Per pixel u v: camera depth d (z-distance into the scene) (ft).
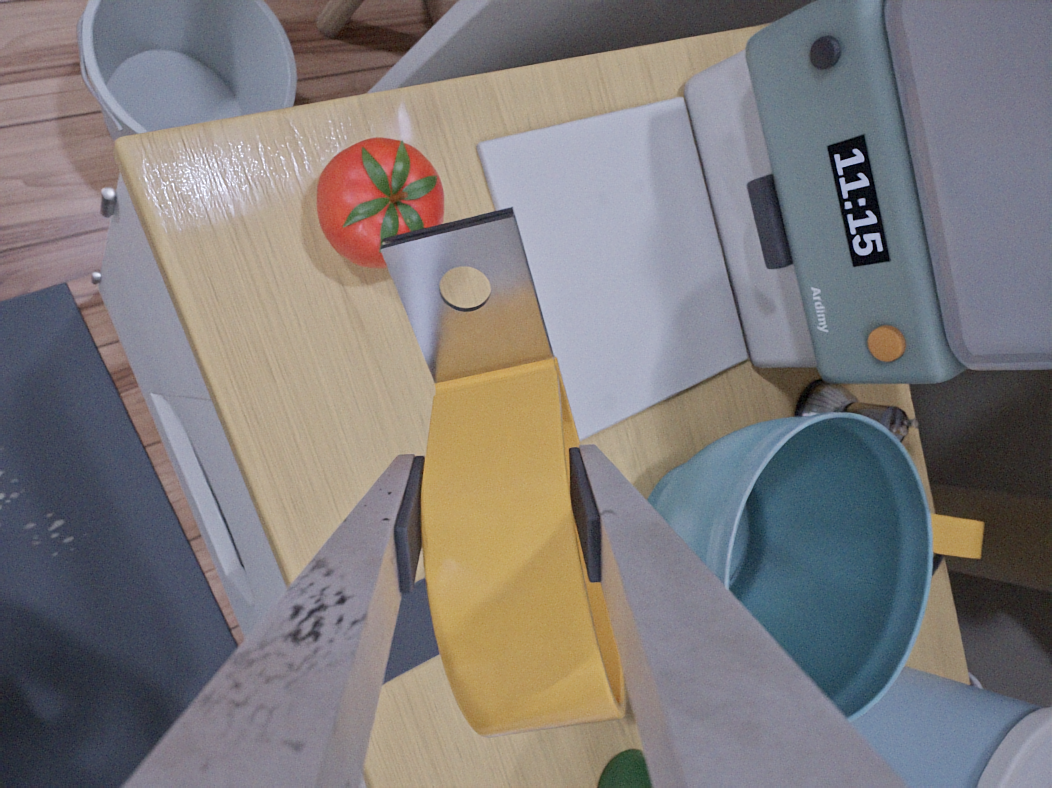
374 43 3.082
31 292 2.481
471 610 0.406
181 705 2.731
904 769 1.581
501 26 1.986
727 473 1.207
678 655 0.268
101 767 2.603
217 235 1.071
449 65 2.208
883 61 1.072
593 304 1.389
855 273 1.215
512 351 0.499
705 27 2.796
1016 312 1.052
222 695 0.257
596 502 0.399
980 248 1.061
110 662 2.612
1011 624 3.043
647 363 1.457
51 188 2.515
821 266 1.262
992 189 1.020
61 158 2.528
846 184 1.171
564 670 0.407
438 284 0.467
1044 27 0.951
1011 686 2.726
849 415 1.257
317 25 2.950
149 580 2.671
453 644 0.408
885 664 1.351
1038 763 1.554
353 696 0.271
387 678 1.192
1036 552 2.387
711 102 1.447
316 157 1.142
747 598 1.547
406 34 3.153
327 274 1.153
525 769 1.352
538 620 0.401
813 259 1.270
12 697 2.468
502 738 1.326
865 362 1.259
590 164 1.380
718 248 1.550
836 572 1.505
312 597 0.317
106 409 2.594
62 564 2.534
